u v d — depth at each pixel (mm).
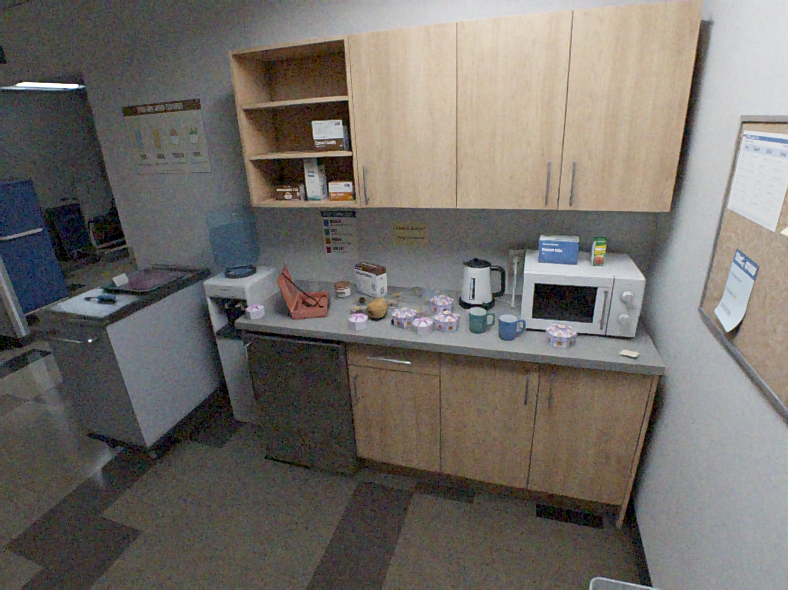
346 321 1994
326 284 2481
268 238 2549
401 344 1806
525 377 1728
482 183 1740
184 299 2510
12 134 6205
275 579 1741
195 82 2311
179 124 2441
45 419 2831
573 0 1662
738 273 1090
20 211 4019
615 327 1689
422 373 1877
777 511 851
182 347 2519
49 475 2334
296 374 2058
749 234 1047
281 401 2161
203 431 2666
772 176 950
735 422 1068
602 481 1802
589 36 1437
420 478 2209
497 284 2217
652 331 1837
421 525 1961
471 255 2202
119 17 2301
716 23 1314
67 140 7036
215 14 2131
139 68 2385
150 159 2599
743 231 1079
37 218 4180
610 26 1407
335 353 1934
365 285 2272
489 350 1688
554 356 1613
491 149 1680
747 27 1109
